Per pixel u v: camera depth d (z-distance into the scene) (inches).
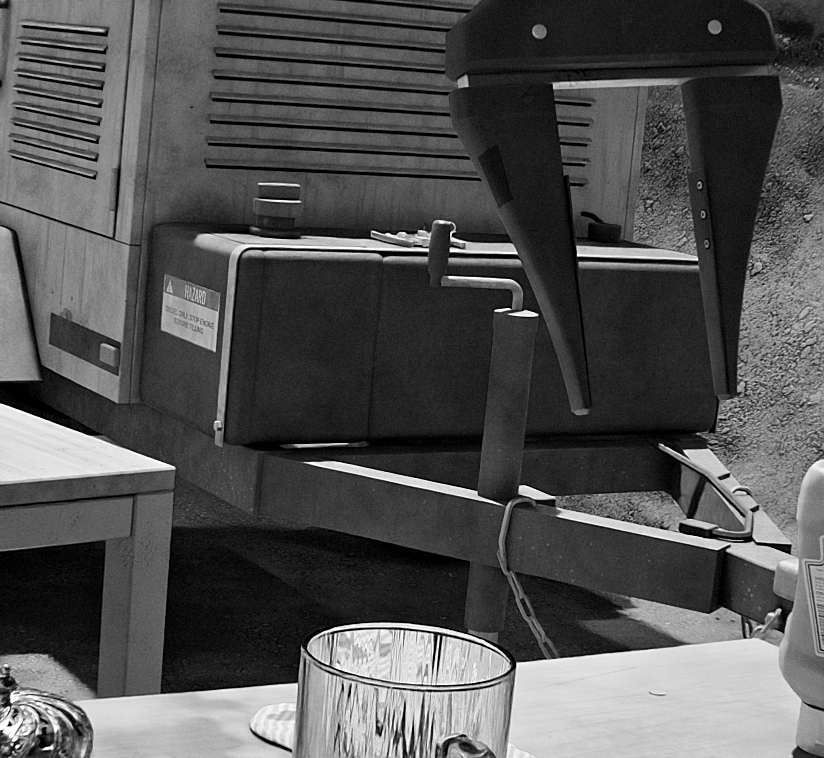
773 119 32.71
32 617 152.33
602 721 41.66
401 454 127.93
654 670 45.47
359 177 139.09
